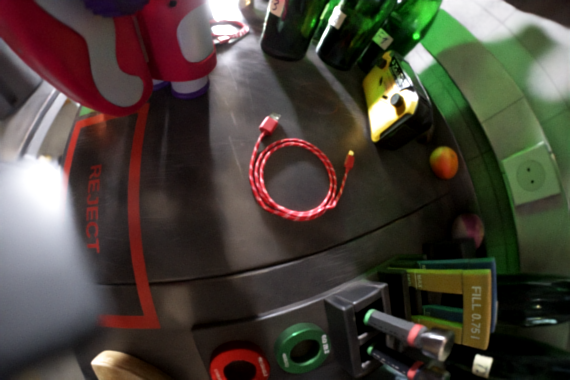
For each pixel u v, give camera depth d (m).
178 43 0.104
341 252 0.169
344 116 0.238
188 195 0.150
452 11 0.150
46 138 0.699
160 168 0.150
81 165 0.121
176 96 0.173
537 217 0.083
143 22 0.077
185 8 0.081
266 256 0.151
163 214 0.138
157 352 0.090
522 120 0.097
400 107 0.172
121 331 0.086
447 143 0.269
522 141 0.104
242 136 0.183
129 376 0.056
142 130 0.155
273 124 0.189
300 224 0.169
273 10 0.173
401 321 0.079
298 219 0.166
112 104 0.088
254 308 0.132
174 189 0.148
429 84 0.285
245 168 0.173
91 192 0.119
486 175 0.199
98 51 0.054
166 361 0.089
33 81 0.113
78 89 0.054
